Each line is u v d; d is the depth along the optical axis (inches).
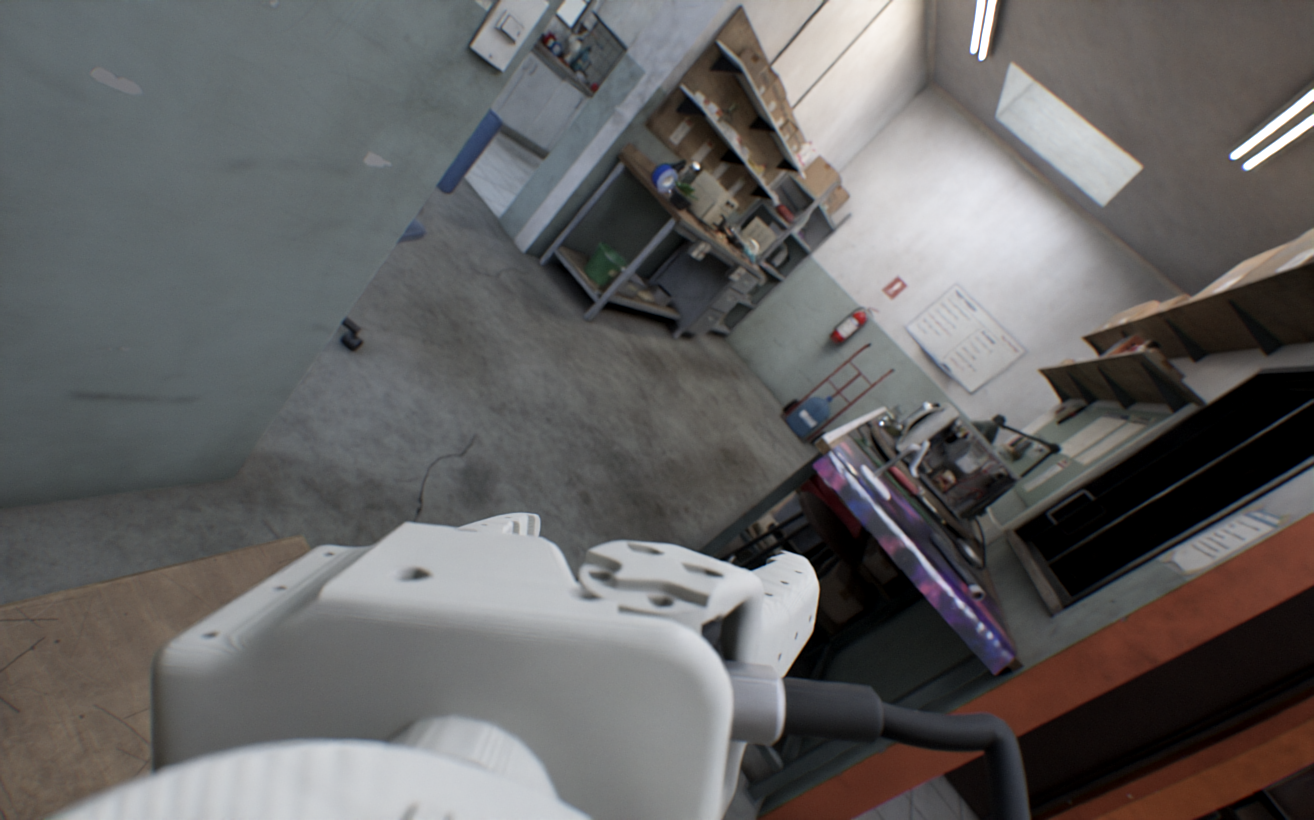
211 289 36.56
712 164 175.82
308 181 34.91
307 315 43.23
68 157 26.73
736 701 3.34
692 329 209.28
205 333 38.87
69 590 10.70
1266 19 98.09
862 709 3.41
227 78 28.16
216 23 26.23
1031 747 109.54
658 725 2.53
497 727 2.54
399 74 33.22
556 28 238.49
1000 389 224.02
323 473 60.53
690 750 2.54
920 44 199.98
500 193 176.84
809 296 252.83
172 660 2.56
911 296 235.69
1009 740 3.40
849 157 239.34
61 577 39.59
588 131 143.55
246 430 49.06
